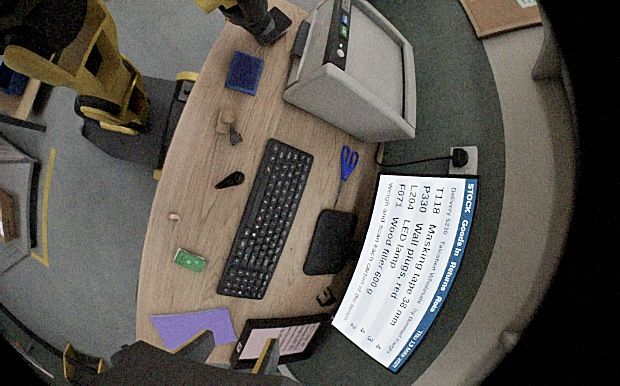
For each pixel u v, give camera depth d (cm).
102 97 37.8
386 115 39.6
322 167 55.9
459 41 37.9
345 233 57.3
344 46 35.7
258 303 47.8
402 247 34.7
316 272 53.2
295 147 52.9
